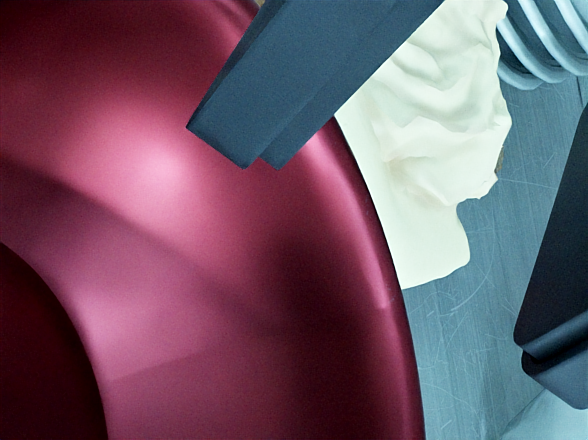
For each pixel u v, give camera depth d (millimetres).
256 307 229
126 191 216
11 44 180
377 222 222
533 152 501
